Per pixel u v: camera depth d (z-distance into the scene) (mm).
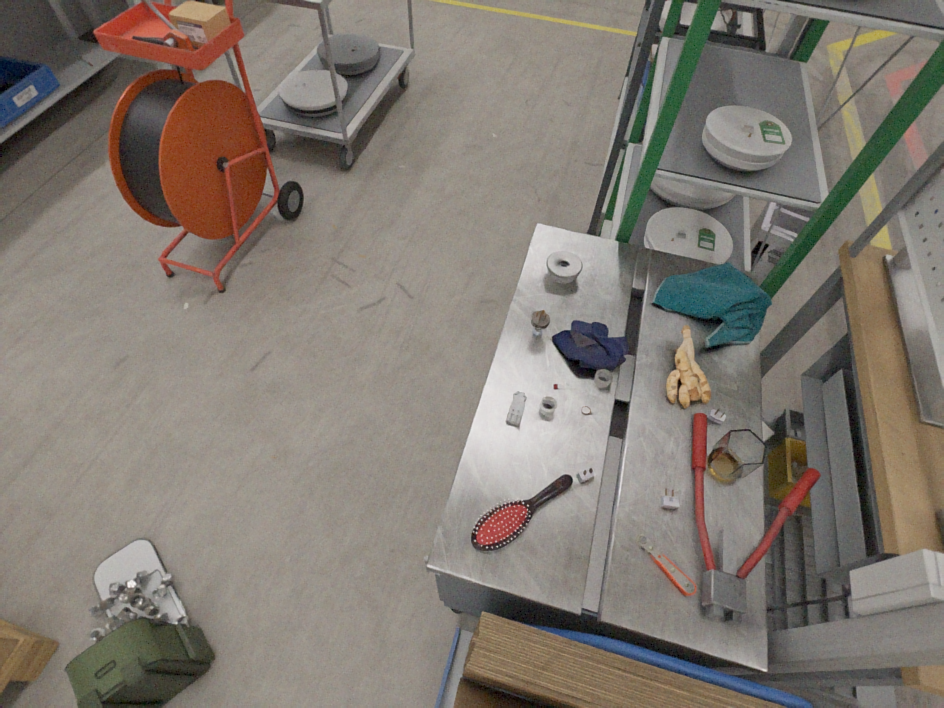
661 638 823
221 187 2010
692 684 713
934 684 678
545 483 961
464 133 2840
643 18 2588
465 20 3596
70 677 1121
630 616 840
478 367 1991
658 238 1504
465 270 2270
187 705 1360
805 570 1396
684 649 827
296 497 1685
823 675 897
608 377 1080
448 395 1918
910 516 807
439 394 1919
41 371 1911
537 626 886
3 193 2449
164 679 1193
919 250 946
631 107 1857
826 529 1059
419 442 1809
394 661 1437
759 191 1183
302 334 2048
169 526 1617
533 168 2689
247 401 1874
